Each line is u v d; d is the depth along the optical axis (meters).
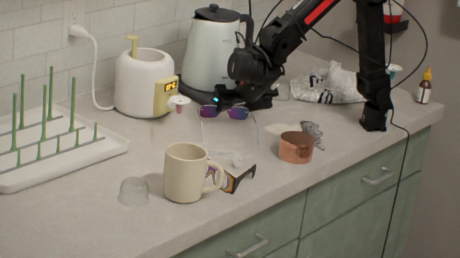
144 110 2.068
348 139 2.117
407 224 2.553
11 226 1.585
